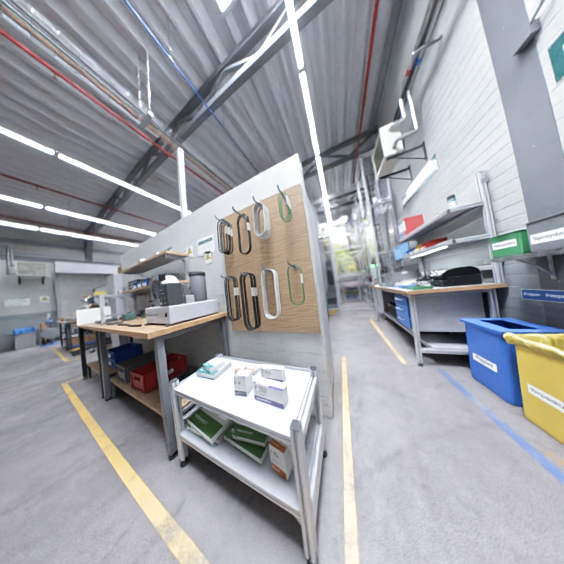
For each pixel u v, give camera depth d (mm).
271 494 512
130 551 513
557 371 655
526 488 547
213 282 1500
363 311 4153
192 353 1709
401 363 1508
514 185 988
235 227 1322
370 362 1611
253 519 569
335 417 998
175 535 544
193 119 2347
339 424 942
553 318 881
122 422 1136
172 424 857
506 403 906
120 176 3736
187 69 2064
